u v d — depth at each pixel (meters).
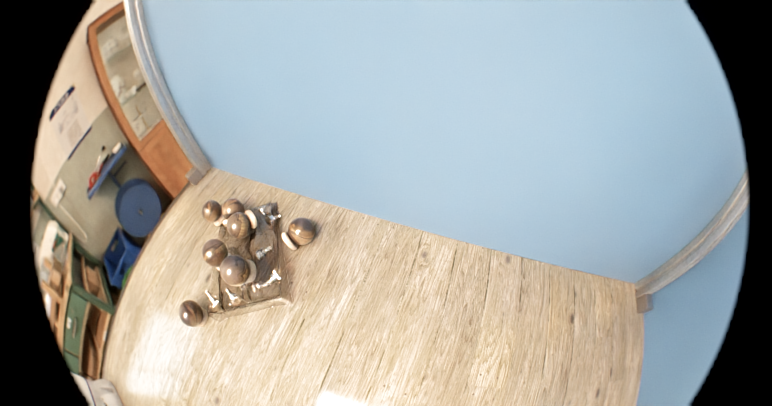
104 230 0.588
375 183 0.327
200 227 0.383
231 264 0.249
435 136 0.229
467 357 0.253
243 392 0.201
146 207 0.870
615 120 0.122
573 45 0.100
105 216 0.598
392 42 0.161
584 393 0.170
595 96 0.120
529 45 0.121
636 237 0.196
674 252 0.156
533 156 0.199
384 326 0.287
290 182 0.412
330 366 0.247
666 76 0.051
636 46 0.060
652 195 0.140
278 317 0.287
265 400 0.201
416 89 0.193
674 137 0.079
